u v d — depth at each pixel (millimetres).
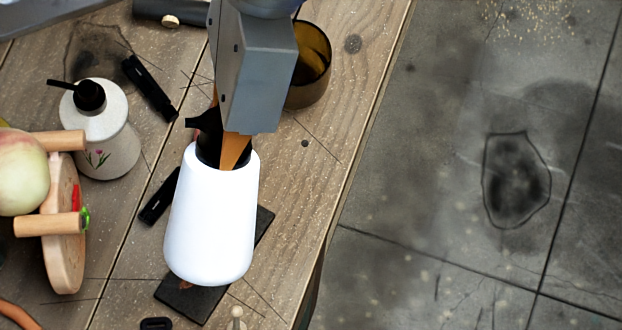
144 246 1368
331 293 2219
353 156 1409
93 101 1246
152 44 1445
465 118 2332
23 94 1421
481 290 2228
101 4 1447
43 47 1440
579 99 2351
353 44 1452
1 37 1426
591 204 2285
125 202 1383
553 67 2370
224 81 1032
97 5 1445
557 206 2282
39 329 1322
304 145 1410
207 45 1447
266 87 1001
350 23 1460
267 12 992
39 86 1424
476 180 2294
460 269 2239
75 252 1306
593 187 2296
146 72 1424
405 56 2368
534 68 2368
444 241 2255
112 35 1447
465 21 2395
